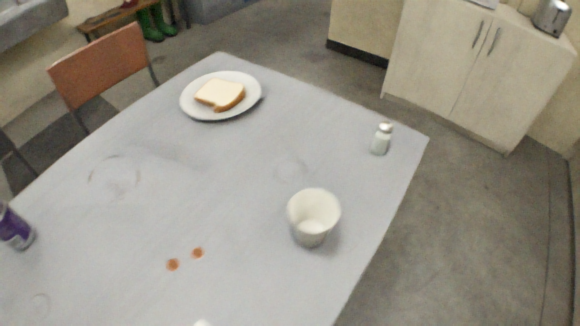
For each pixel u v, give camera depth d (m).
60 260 0.439
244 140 0.660
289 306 0.427
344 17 2.160
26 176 1.420
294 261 0.478
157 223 0.511
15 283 0.393
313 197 0.483
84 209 0.518
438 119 1.842
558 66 1.105
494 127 1.568
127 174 0.584
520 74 1.271
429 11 1.375
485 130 1.621
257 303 0.428
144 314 0.399
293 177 0.596
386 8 1.911
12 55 1.585
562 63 1.082
